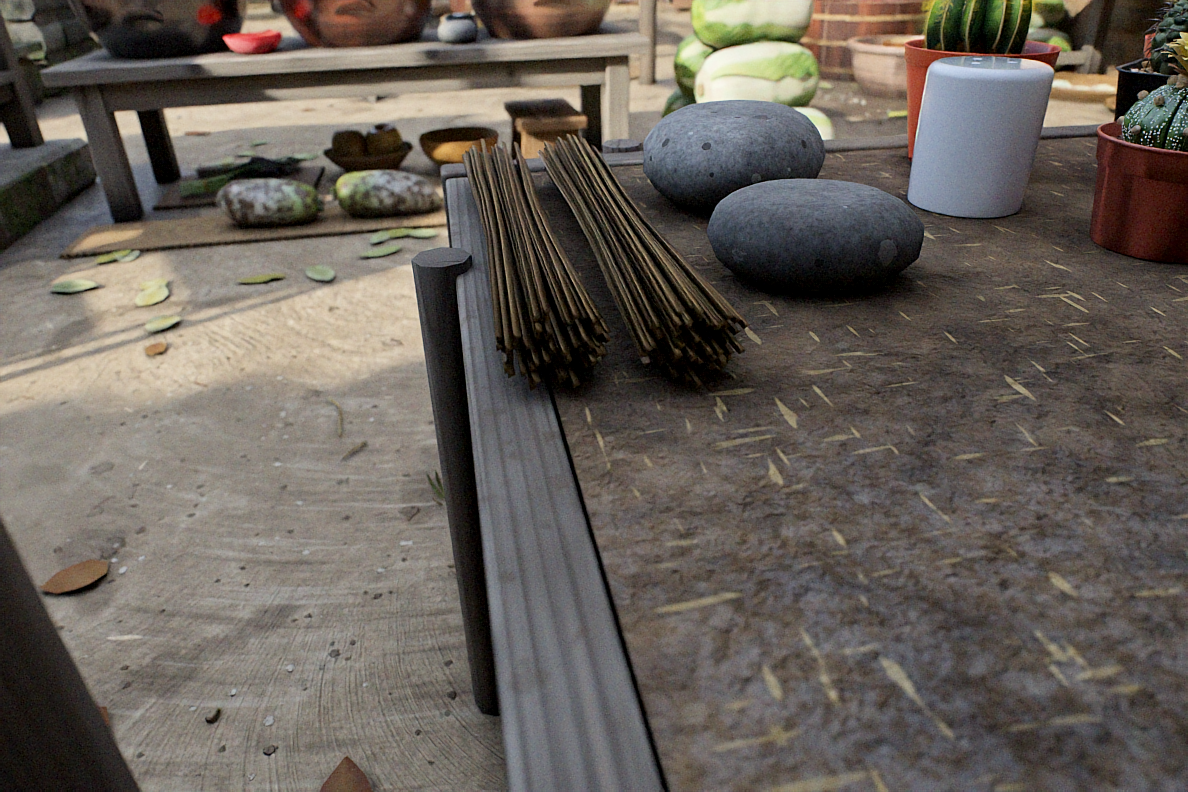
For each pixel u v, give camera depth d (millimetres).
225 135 2568
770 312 389
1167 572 225
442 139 2142
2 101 1820
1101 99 2733
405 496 870
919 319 378
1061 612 212
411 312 1300
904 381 327
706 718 189
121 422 1018
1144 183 419
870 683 195
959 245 464
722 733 185
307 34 1748
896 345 355
